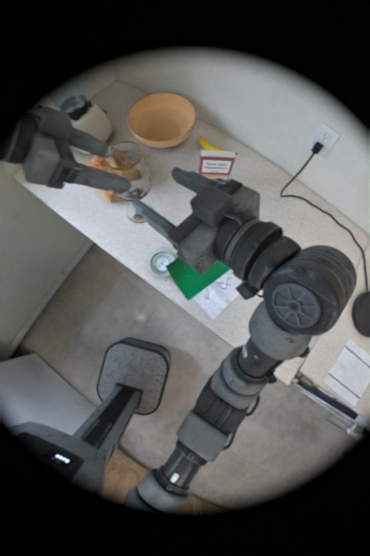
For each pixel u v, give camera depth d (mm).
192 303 711
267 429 1491
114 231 743
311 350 697
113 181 291
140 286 1632
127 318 1595
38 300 1493
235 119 732
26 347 1542
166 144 722
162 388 1283
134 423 1482
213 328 701
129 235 742
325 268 156
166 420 1491
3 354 1438
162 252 718
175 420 1492
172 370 1546
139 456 1444
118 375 1288
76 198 759
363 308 704
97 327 1580
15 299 1256
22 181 769
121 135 804
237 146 805
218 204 204
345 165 607
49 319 1580
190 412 378
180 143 801
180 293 715
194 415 368
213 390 351
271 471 1437
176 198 765
